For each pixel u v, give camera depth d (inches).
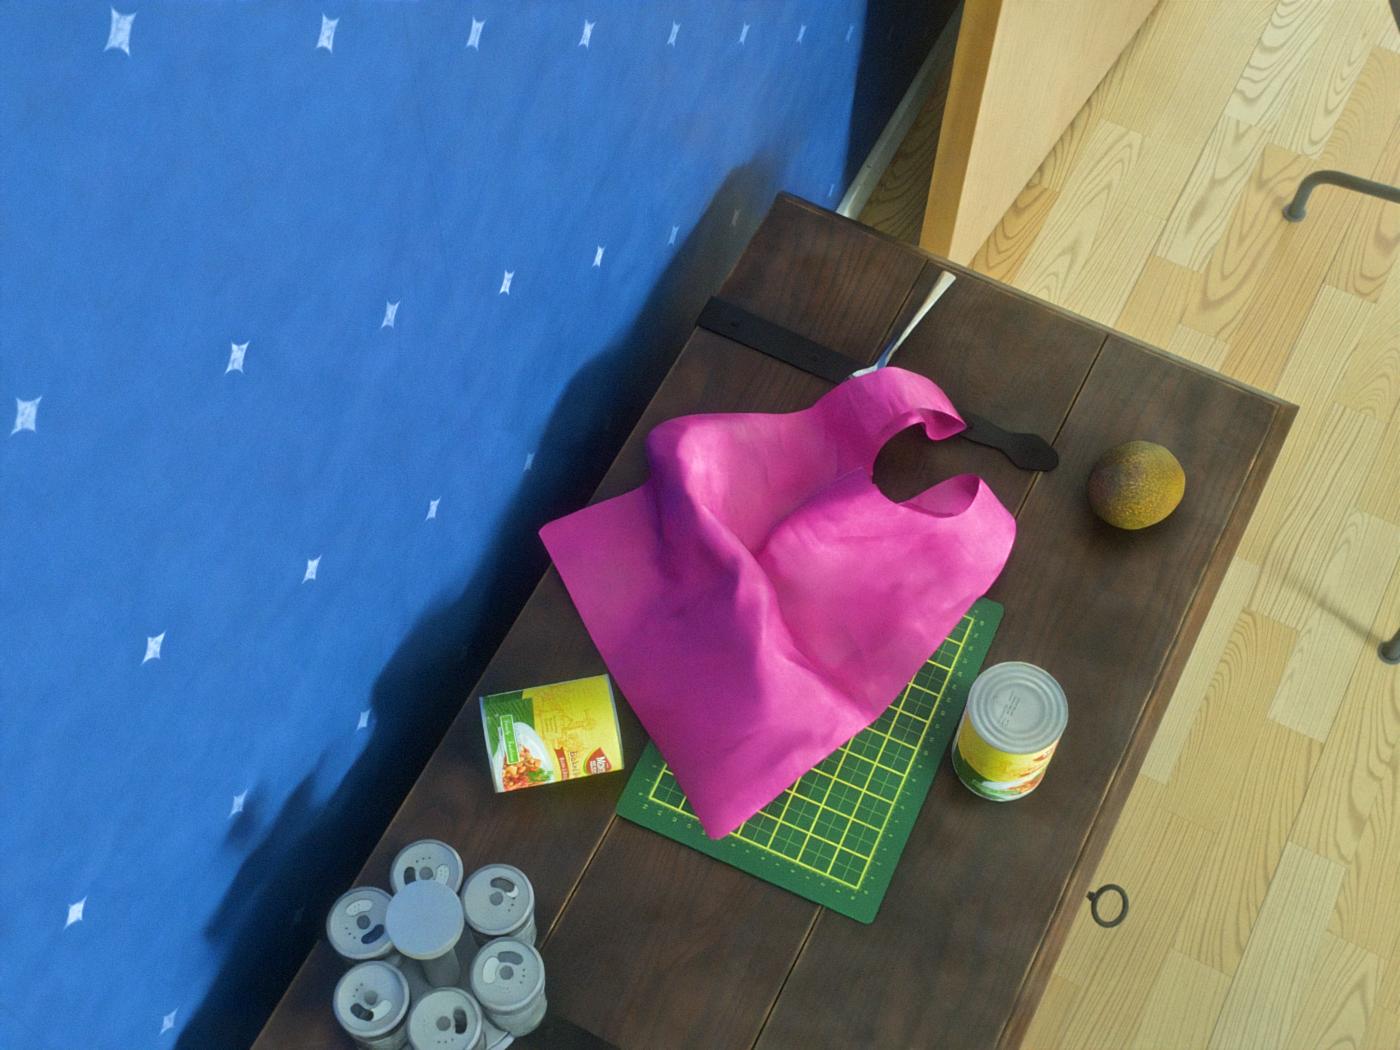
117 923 52.53
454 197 52.48
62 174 35.95
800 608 66.64
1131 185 99.97
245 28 39.52
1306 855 84.40
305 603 54.90
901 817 63.53
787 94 78.63
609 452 76.77
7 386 37.19
